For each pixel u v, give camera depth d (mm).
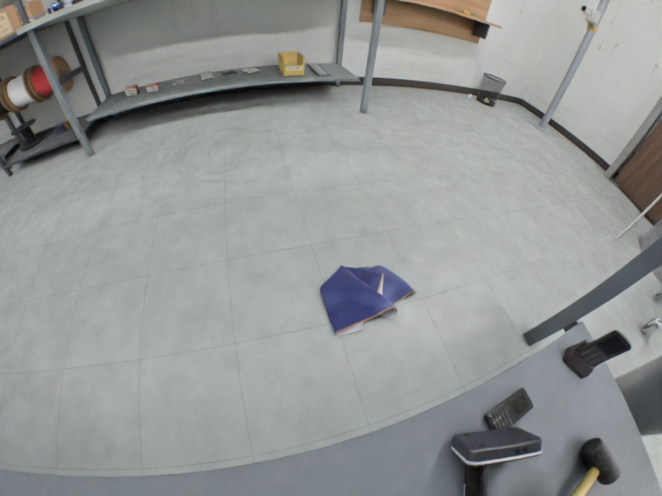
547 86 2028
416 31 1698
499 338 715
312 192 1073
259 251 876
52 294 709
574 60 1426
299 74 1532
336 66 1740
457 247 935
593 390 419
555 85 1932
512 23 1649
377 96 1874
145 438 505
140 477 318
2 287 693
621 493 261
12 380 505
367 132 1444
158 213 969
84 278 763
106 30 1120
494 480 336
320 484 347
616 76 1284
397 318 752
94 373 580
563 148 1795
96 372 582
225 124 1452
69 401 518
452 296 804
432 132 1535
